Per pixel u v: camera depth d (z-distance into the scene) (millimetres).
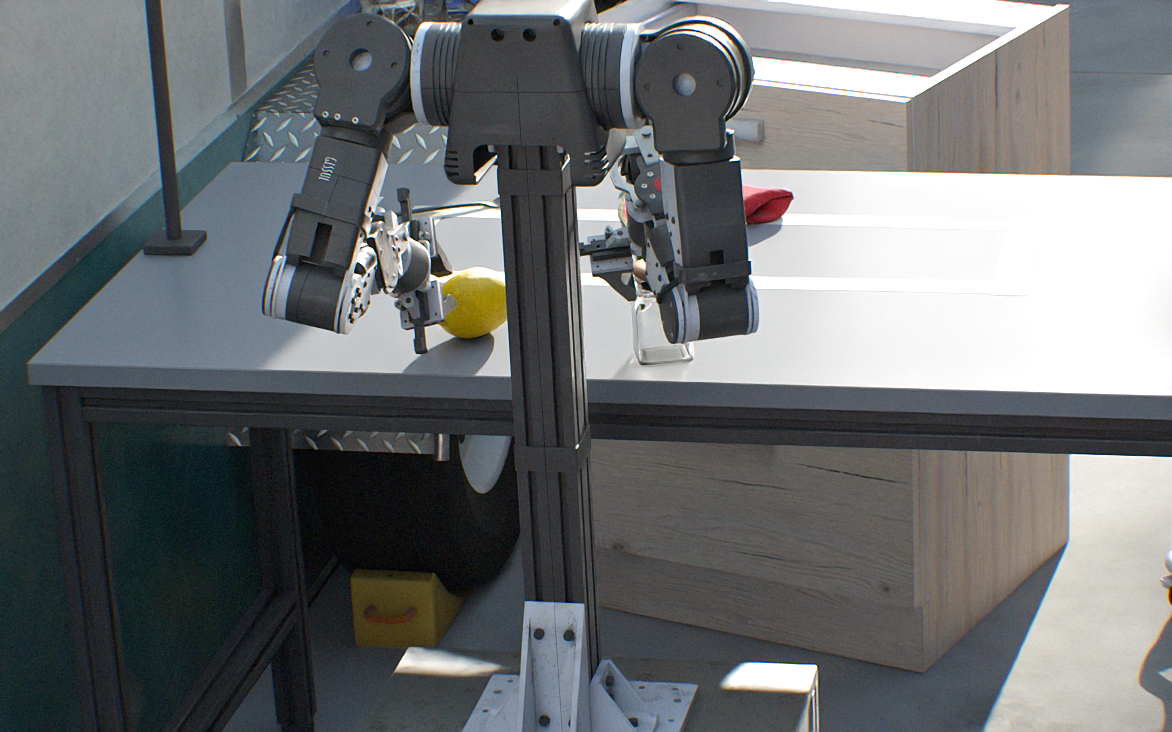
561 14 3012
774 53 4790
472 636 4689
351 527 4586
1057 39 4585
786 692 3412
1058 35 4586
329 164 3071
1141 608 4655
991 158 4446
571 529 3213
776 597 4590
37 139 3765
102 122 3962
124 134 4035
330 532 4615
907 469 4376
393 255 3226
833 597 4538
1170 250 3687
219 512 4424
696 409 3397
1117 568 4787
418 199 4000
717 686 3434
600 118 3047
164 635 4228
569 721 3274
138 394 3528
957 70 4315
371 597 4645
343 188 3065
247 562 4543
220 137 4377
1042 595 4715
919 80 4278
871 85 4266
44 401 3555
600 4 5429
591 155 3041
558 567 3231
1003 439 3337
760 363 3417
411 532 4570
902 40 4685
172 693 4263
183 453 4279
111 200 4001
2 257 3678
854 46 4730
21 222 3728
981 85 4384
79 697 3683
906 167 4225
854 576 4478
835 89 4265
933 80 4275
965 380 3341
